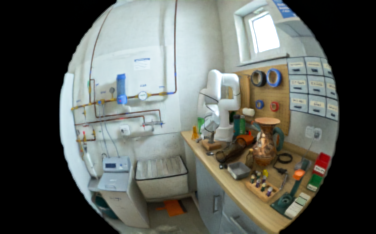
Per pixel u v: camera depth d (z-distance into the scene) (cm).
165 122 117.6
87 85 75.7
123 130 102.2
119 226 61.8
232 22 100.4
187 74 119.4
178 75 116.7
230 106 91.9
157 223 90.8
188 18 108.6
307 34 31.3
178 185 96.9
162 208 111.6
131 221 72.0
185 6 103.9
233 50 111.0
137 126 109.0
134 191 89.1
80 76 76.2
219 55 127.3
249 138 85.4
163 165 122.3
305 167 24.6
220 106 95.4
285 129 66.9
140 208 84.9
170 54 109.0
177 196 134.9
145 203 113.1
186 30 110.9
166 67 110.0
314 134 42.3
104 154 100.5
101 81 89.4
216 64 127.7
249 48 104.5
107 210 67.3
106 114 96.3
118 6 71.0
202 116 75.4
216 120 65.0
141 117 109.2
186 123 126.6
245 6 75.8
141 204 94.5
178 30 108.3
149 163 117.3
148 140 114.9
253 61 83.3
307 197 18.7
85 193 53.8
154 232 75.4
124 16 82.5
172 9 100.2
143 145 113.8
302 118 55.2
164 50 106.4
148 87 107.5
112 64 90.9
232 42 109.4
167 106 116.1
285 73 61.3
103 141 99.1
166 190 94.2
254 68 87.4
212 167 60.5
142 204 98.3
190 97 124.0
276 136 65.7
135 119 107.5
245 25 99.3
